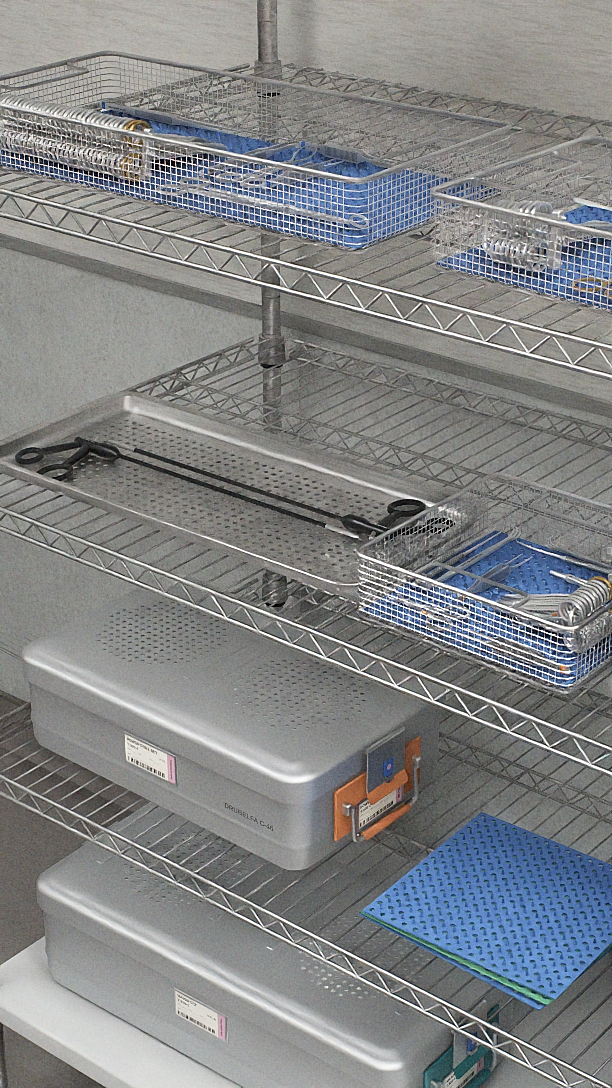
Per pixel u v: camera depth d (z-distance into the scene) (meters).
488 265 1.673
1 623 3.281
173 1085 2.328
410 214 1.809
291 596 2.795
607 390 2.319
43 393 2.998
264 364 2.580
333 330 2.563
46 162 1.975
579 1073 1.827
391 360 2.519
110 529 3.008
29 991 2.484
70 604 3.140
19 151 1.938
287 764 2.051
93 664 2.241
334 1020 2.190
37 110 1.943
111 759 2.233
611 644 1.770
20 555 3.180
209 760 2.105
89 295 2.851
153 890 2.409
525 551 1.983
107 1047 2.388
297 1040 2.202
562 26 2.187
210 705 2.158
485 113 2.294
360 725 2.120
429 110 1.909
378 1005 2.213
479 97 2.291
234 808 2.116
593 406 2.336
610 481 2.361
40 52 2.741
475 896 2.040
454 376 2.461
